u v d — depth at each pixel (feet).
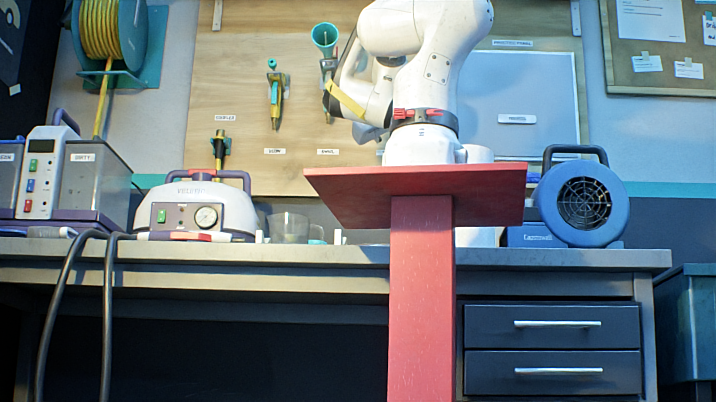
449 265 4.221
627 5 7.810
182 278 5.387
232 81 7.676
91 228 5.932
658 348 5.859
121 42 7.044
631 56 7.664
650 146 7.453
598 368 4.936
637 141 7.470
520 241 5.601
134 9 7.371
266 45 7.768
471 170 3.933
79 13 7.098
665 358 5.692
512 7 7.813
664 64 7.635
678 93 7.528
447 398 4.039
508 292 5.304
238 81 7.674
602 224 5.595
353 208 4.639
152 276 5.396
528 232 5.617
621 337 5.115
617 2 7.821
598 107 7.571
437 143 4.157
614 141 7.475
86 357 7.062
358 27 4.845
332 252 5.247
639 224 7.254
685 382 5.333
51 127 6.269
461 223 4.905
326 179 4.123
